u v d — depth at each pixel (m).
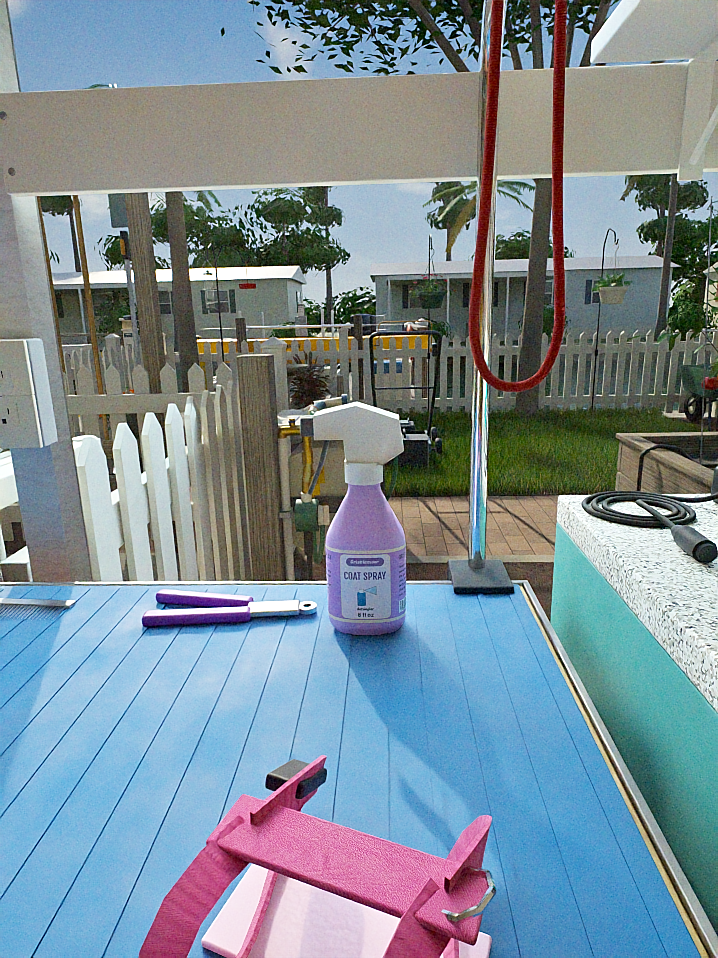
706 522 0.553
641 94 0.554
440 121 0.567
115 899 0.289
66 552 0.717
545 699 0.433
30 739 0.404
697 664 0.357
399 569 0.514
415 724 0.409
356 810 0.339
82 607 0.592
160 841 0.322
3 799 0.352
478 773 0.364
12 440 0.647
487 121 0.317
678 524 0.542
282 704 0.434
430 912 0.229
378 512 0.505
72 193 0.606
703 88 0.548
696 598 0.407
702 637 0.358
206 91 0.569
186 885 0.246
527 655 0.489
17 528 3.303
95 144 0.585
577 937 0.267
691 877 0.369
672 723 0.392
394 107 0.566
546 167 0.573
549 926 0.272
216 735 0.403
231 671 0.477
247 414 1.696
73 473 0.732
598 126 0.562
